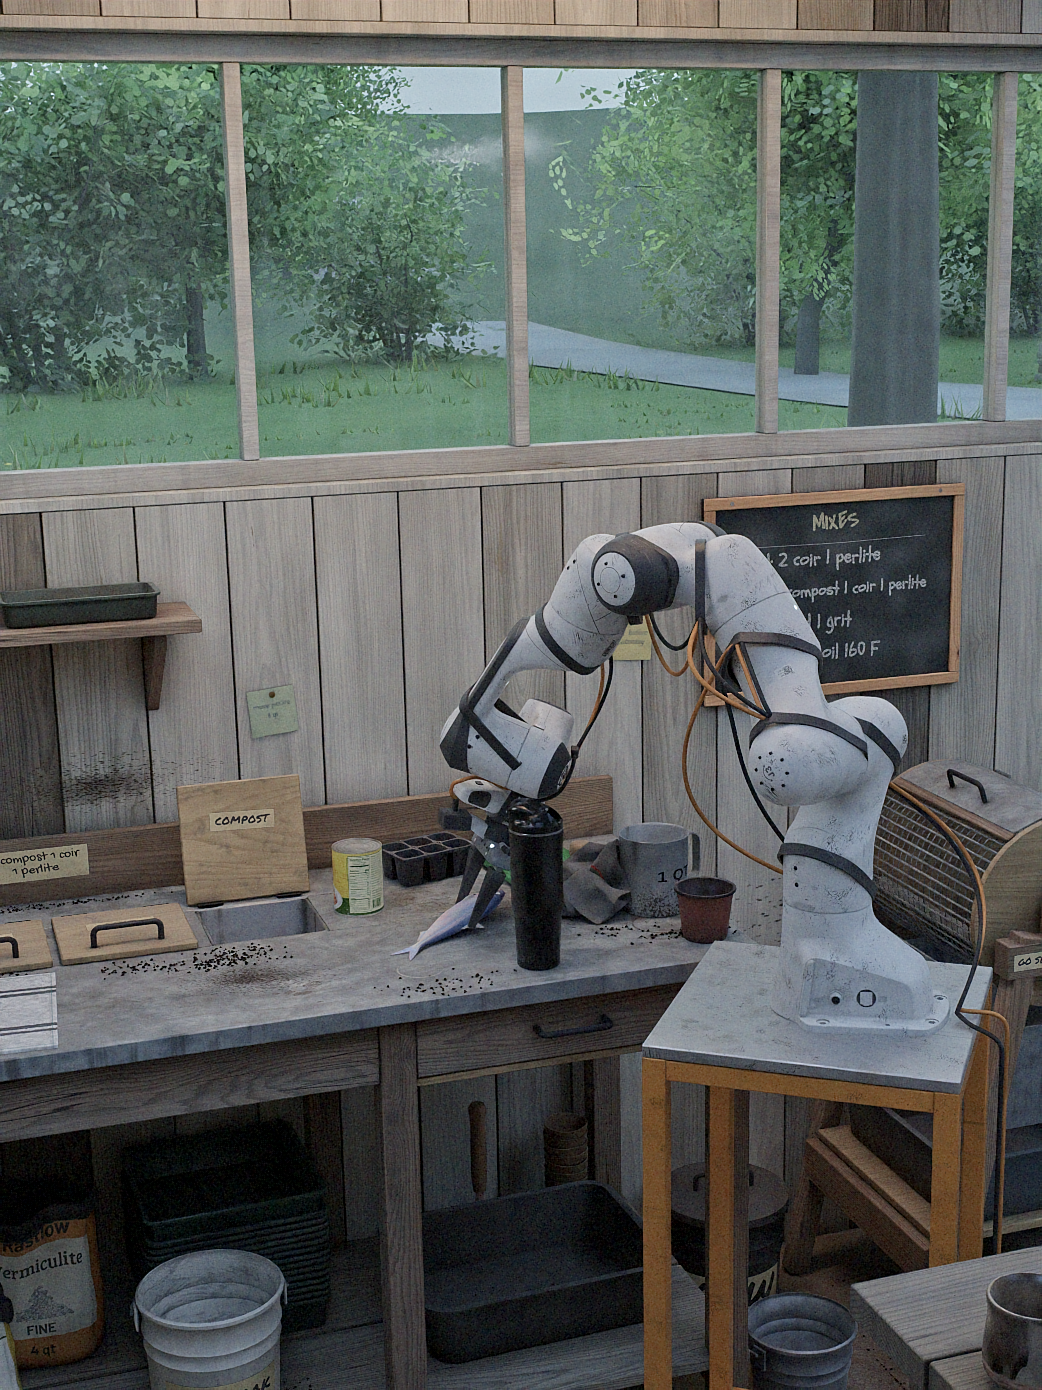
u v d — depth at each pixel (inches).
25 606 109.31
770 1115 139.18
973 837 119.72
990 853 133.42
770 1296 122.25
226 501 117.32
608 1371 112.12
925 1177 123.93
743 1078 89.47
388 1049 101.79
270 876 116.89
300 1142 121.26
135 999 101.15
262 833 116.83
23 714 116.03
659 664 128.83
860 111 268.73
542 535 124.25
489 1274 122.73
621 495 125.42
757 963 100.85
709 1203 106.87
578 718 127.76
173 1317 110.54
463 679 124.59
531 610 125.09
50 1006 99.94
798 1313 122.50
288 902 116.57
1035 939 115.45
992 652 136.97
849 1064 88.08
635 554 93.38
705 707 130.60
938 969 99.49
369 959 106.25
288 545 119.06
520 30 116.93
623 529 125.96
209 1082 99.16
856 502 130.50
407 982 102.75
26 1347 112.74
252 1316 104.47
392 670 122.92
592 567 95.19
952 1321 70.61
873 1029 91.33
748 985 97.84
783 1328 122.55
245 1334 104.66
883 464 131.06
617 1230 123.50
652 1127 91.52
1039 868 117.18
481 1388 110.70
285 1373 112.60
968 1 125.94
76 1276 112.79
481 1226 123.82
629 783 129.97
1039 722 139.49
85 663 116.58
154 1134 124.35
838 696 133.72
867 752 90.32
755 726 90.12
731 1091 105.33
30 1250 111.91
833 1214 142.78
